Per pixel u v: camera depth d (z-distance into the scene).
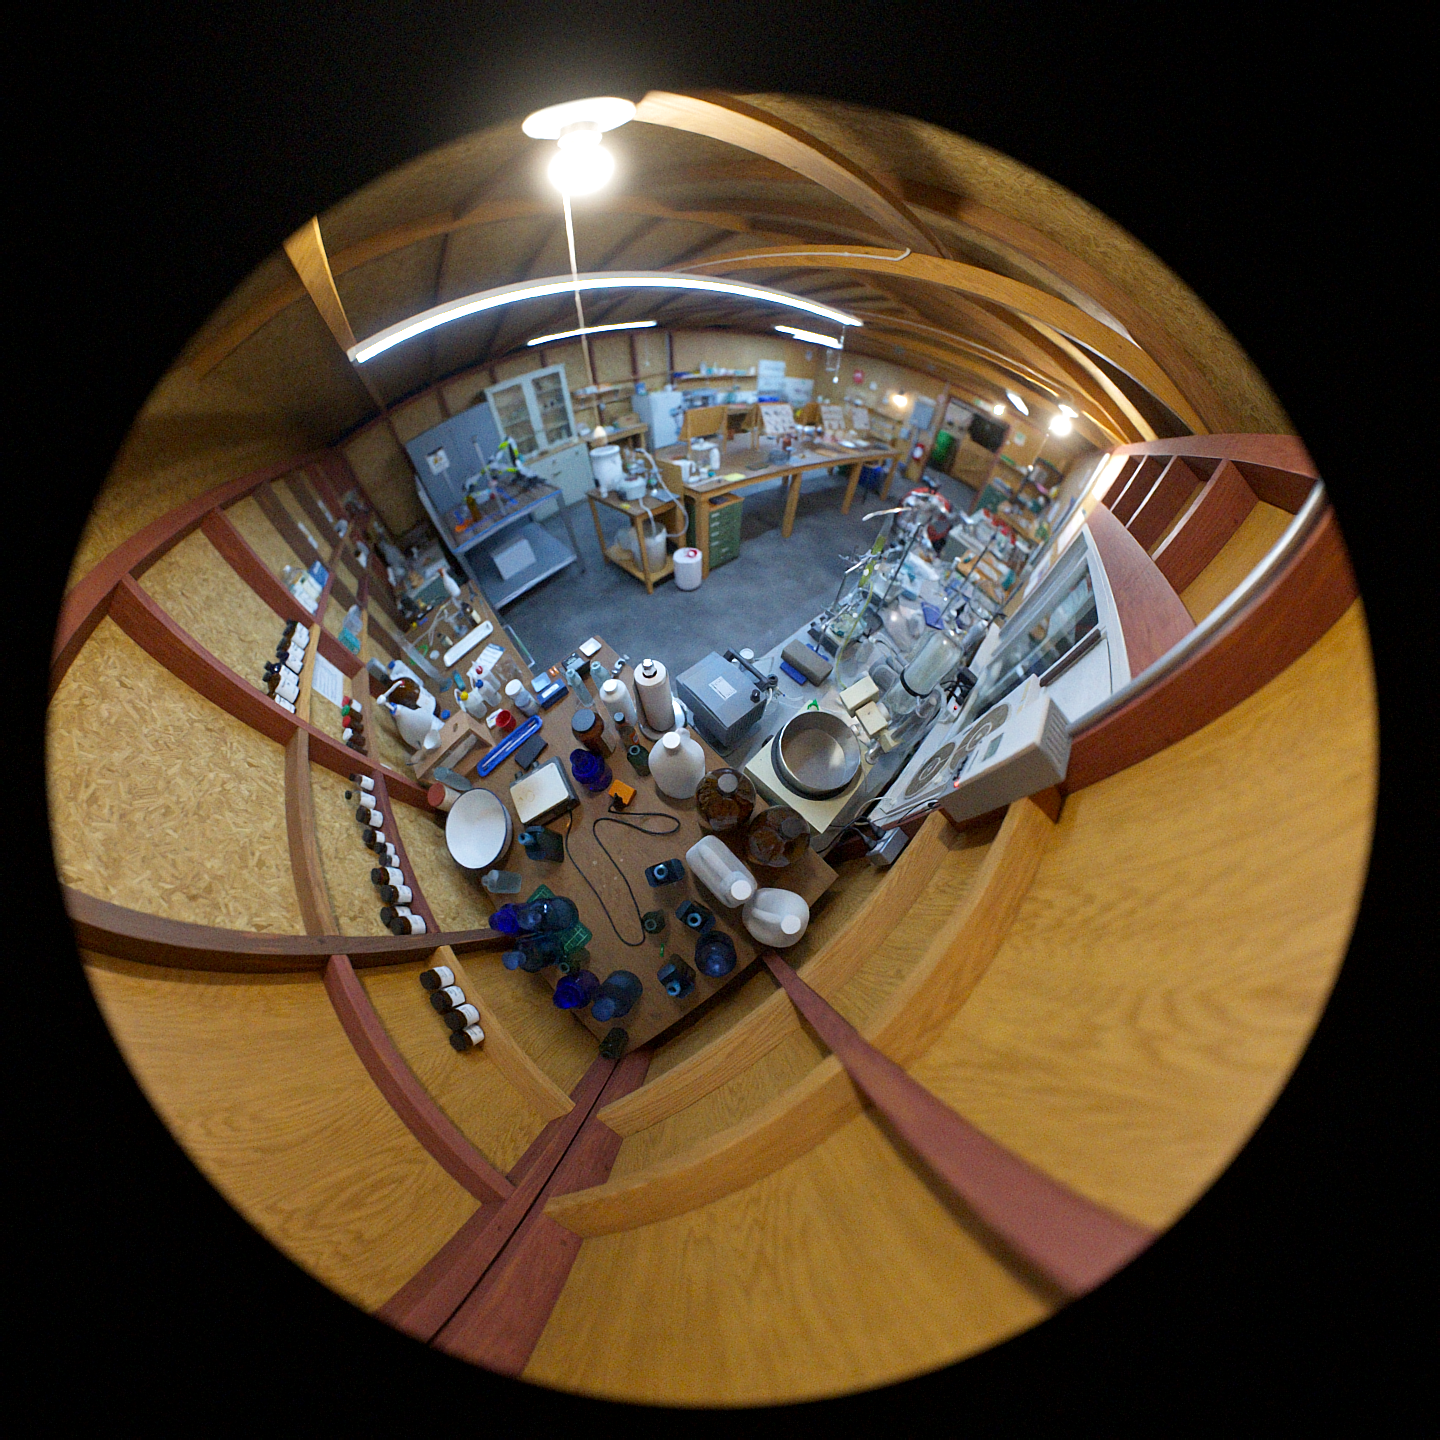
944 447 4.155
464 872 0.999
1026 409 0.997
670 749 0.824
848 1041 0.276
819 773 1.061
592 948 0.872
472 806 0.995
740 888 0.682
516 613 2.588
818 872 0.973
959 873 0.528
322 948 0.223
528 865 0.965
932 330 0.486
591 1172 0.232
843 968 0.552
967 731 0.813
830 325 1.189
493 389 1.497
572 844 0.999
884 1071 0.191
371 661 0.907
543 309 0.830
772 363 3.035
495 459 1.689
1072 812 0.312
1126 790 0.211
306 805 0.352
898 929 0.564
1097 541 0.446
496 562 2.252
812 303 0.537
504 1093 0.367
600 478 1.937
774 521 3.135
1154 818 0.142
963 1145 0.062
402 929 0.466
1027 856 0.325
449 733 0.962
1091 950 0.143
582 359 1.894
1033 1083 0.088
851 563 0.947
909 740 1.307
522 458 2.363
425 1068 0.269
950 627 1.598
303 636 0.495
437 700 1.214
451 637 1.365
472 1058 0.392
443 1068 0.305
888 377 2.763
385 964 0.383
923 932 0.479
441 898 0.765
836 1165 0.143
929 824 0.666
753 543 2.935
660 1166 0.189
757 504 3.300
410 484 1.862
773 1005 0.526
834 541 3.021
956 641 1.555
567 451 2.613
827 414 2.216
